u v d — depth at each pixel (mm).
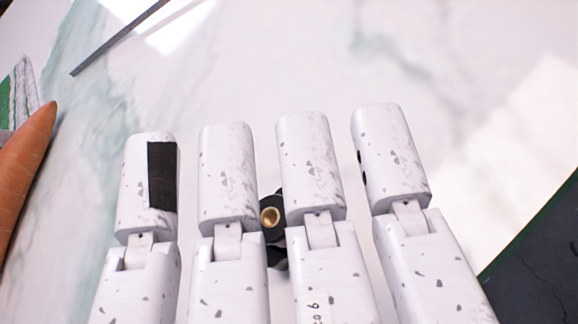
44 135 346
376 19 236
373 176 98
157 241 96
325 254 83
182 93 293
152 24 352
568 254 770
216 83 279
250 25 286
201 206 95
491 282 826
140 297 78
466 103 191
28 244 322
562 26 181
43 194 337
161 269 84
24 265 314
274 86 253
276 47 265
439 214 91
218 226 94
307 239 93
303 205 93
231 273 81
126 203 96
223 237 92
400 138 102
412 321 71
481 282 179
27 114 406
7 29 586
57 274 288
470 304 70
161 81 311
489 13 202
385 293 176
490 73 191
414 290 74
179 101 291
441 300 71
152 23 353
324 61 242
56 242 302
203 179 99
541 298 766
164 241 99
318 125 106
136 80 329
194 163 260
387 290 177
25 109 412
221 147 103
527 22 190
